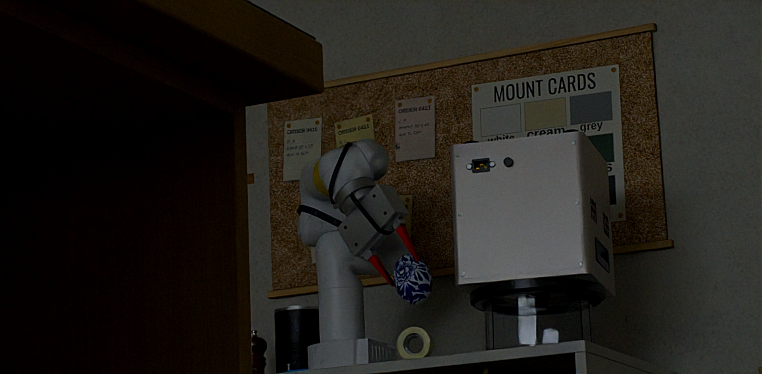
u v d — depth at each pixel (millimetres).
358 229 3382
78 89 1334
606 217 3374
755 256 3486
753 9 3580
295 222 3904
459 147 3293
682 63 3620
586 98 3677
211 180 1407
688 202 3561
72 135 1450
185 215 1411
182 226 1410
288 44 1392
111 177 1446
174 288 1403
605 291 3322
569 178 3221
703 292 3515
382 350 3389
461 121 3785
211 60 1343
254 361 3729
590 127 3661
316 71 1427
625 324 3568
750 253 3491
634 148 3616
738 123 3549
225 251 1390
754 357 3450
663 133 3609
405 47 3886
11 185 1486
